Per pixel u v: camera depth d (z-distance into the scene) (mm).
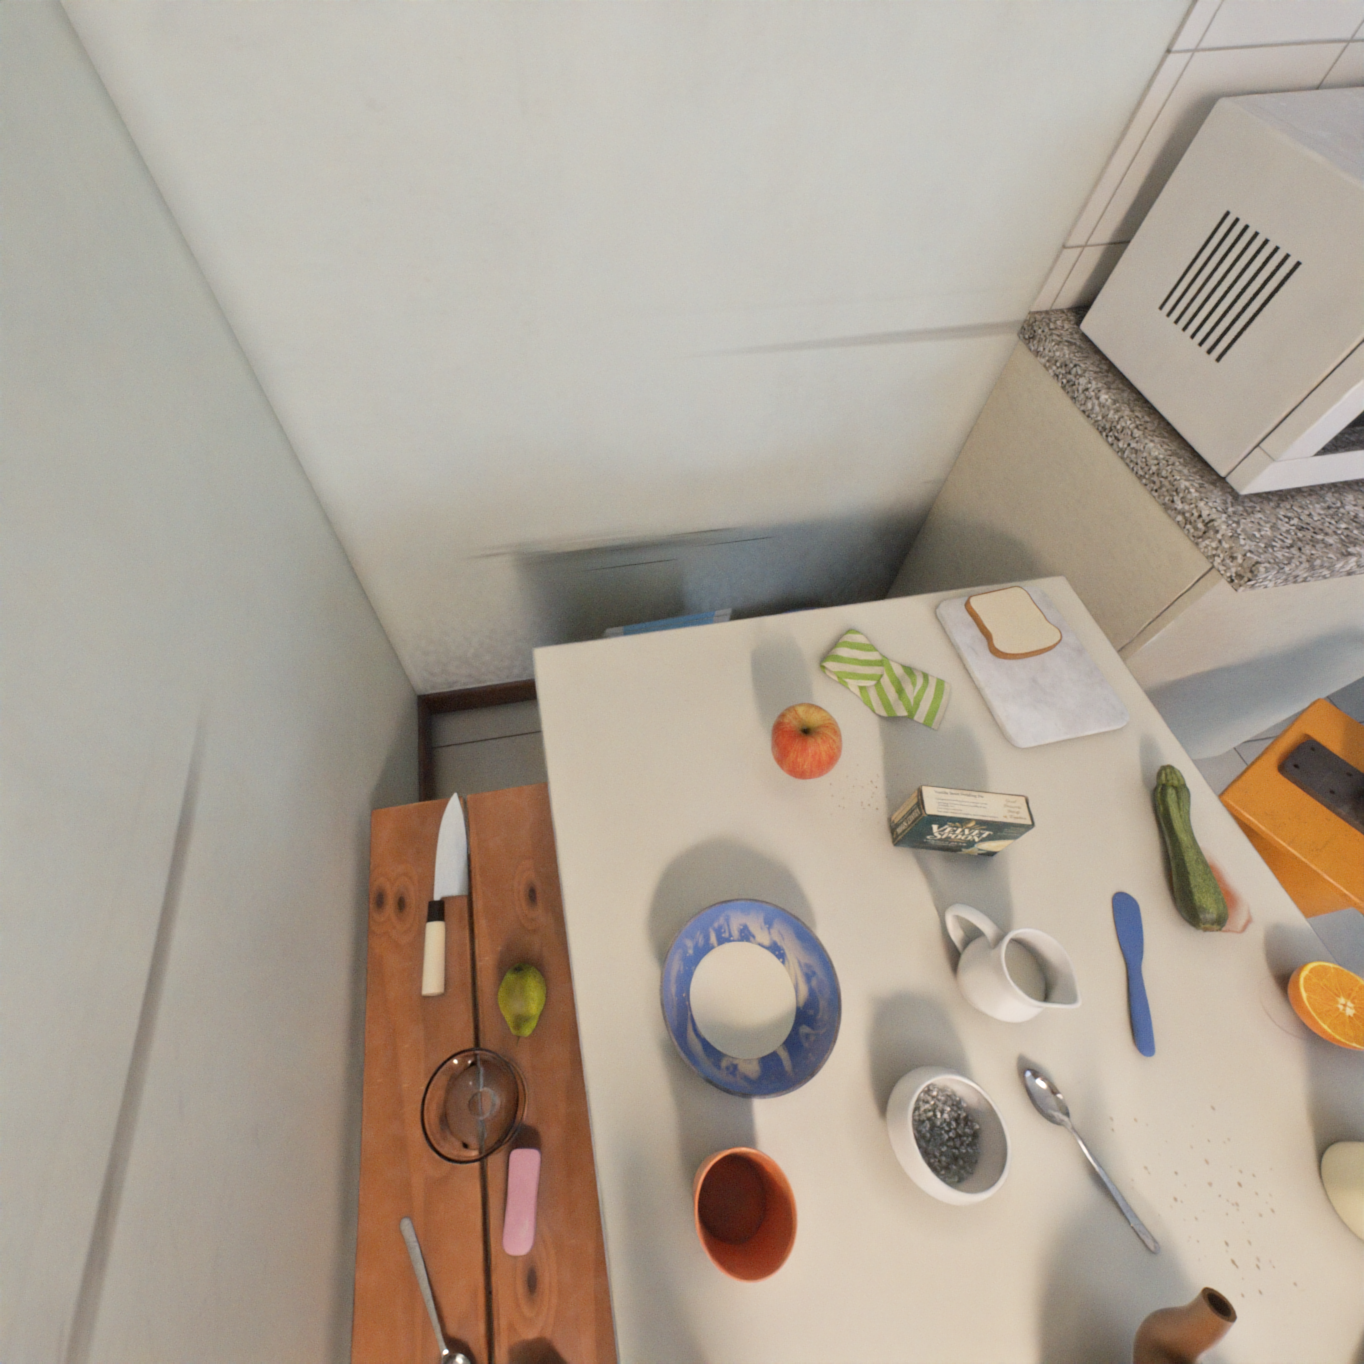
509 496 1139
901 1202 564
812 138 782
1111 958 674
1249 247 751
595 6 655
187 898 570
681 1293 529
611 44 680
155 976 517
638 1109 592
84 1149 432
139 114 660
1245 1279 548
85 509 515
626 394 1017
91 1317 423
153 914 525
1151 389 881
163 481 627
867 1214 559
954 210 882
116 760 508
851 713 818
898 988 652
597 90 707
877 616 900
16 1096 390
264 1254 617
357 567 1207
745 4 676
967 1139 580
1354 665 1146
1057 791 770
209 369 755
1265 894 714
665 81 712
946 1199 525
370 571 1221
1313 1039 642
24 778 423
